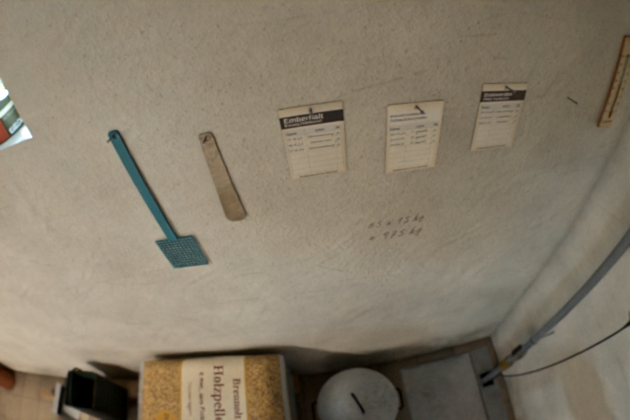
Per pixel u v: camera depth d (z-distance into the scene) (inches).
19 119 21.43
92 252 30.58
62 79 17.54
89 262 31.73
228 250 32.59
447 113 23.87
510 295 51.66
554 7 17.37
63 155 21.83
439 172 28.28
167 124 21.78
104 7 15.01
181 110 21.19
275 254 33.89
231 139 23.50
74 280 33.97
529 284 49.94
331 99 22.17
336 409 49.40
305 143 24.46
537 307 48.56
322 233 32.33
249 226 30.40
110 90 19.05
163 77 19.23
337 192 28.61
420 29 18.91
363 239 33.81
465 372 63.10
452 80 21.81
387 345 58.89
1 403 58.36
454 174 28.66
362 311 46.11
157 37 17.24
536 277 48.43
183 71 19.21
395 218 32.04
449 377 63.05
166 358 53.96
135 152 22.97
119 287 35.71
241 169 25.59
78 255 30.69
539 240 39.62
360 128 24.16
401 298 44.81
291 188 27.66
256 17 17.46
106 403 51.03
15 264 30.70
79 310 39.40
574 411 35.57
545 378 44.96
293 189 27.77
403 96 22.51
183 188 26.18
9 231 26.65
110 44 16.81
